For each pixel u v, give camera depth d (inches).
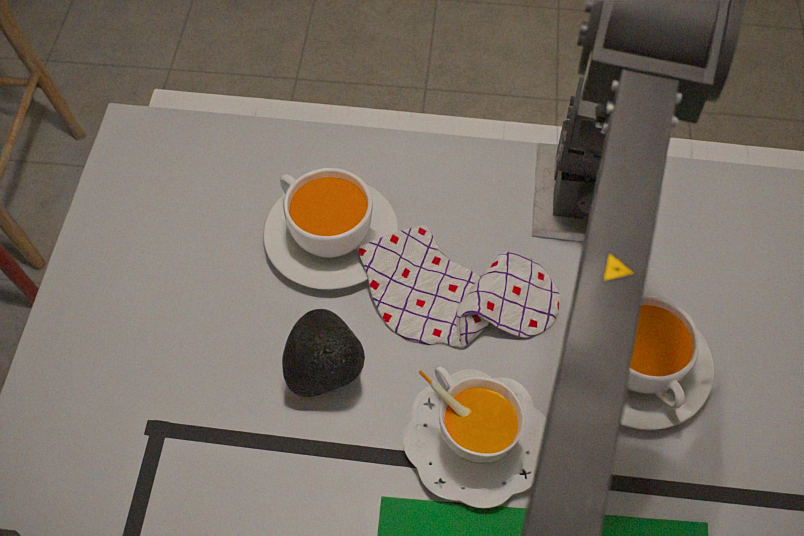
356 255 41.55
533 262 40.79
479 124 46.06
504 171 44.39
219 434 37.43
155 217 42.96
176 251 41.99
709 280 41.27
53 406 38.03
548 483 16.53
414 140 45.36
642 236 18.85
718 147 45.37
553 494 16.43
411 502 35.90
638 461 36.88
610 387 17.35
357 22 92.42
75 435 37.37
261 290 40.94
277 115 46.33
